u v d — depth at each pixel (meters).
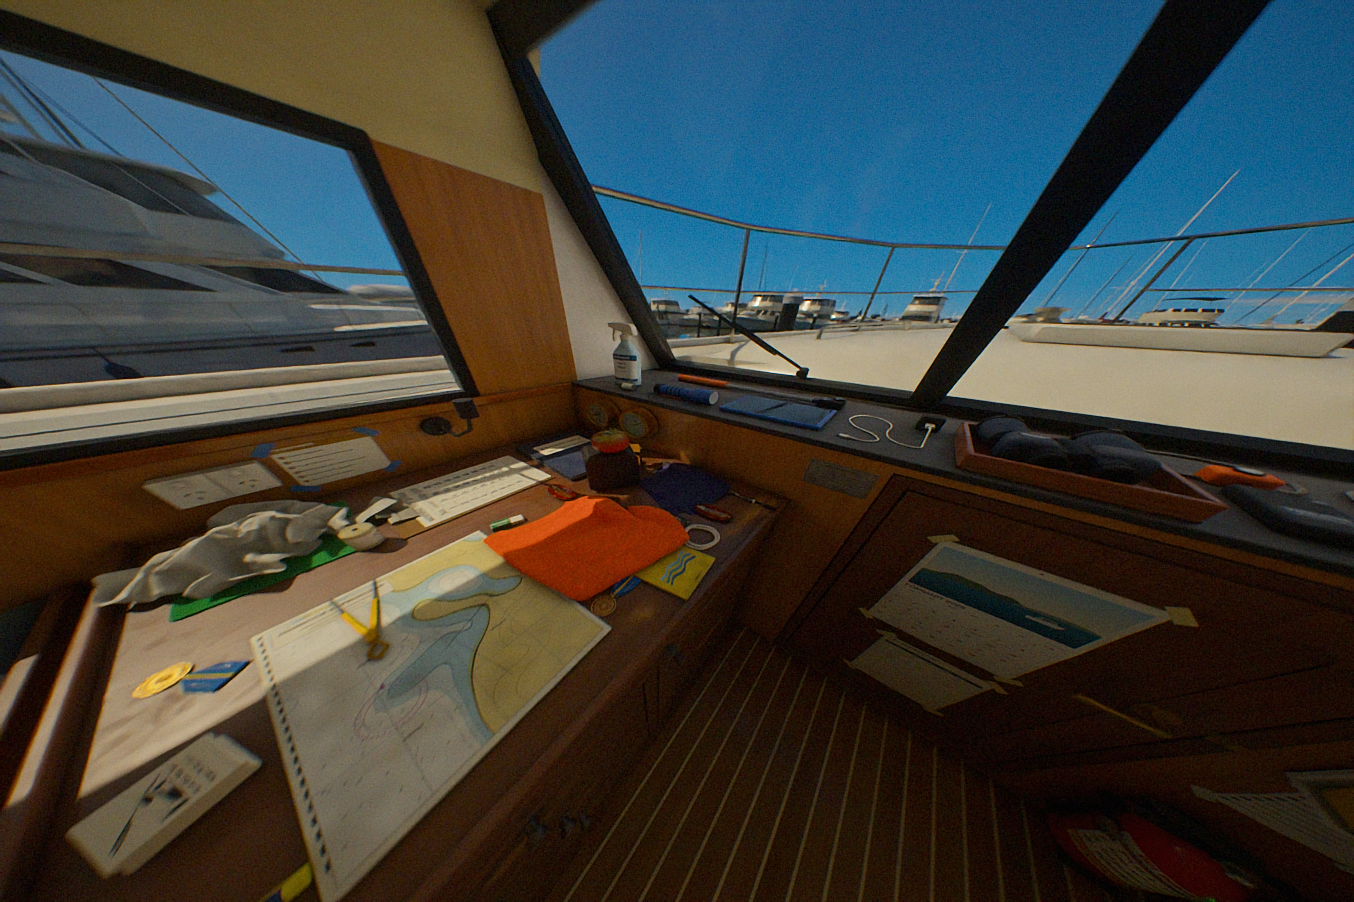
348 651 0.366
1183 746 0.498
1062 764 0.653
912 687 0.805
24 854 0.223
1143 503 0.399
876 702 0.931
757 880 0.653
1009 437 0.500
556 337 0.912
